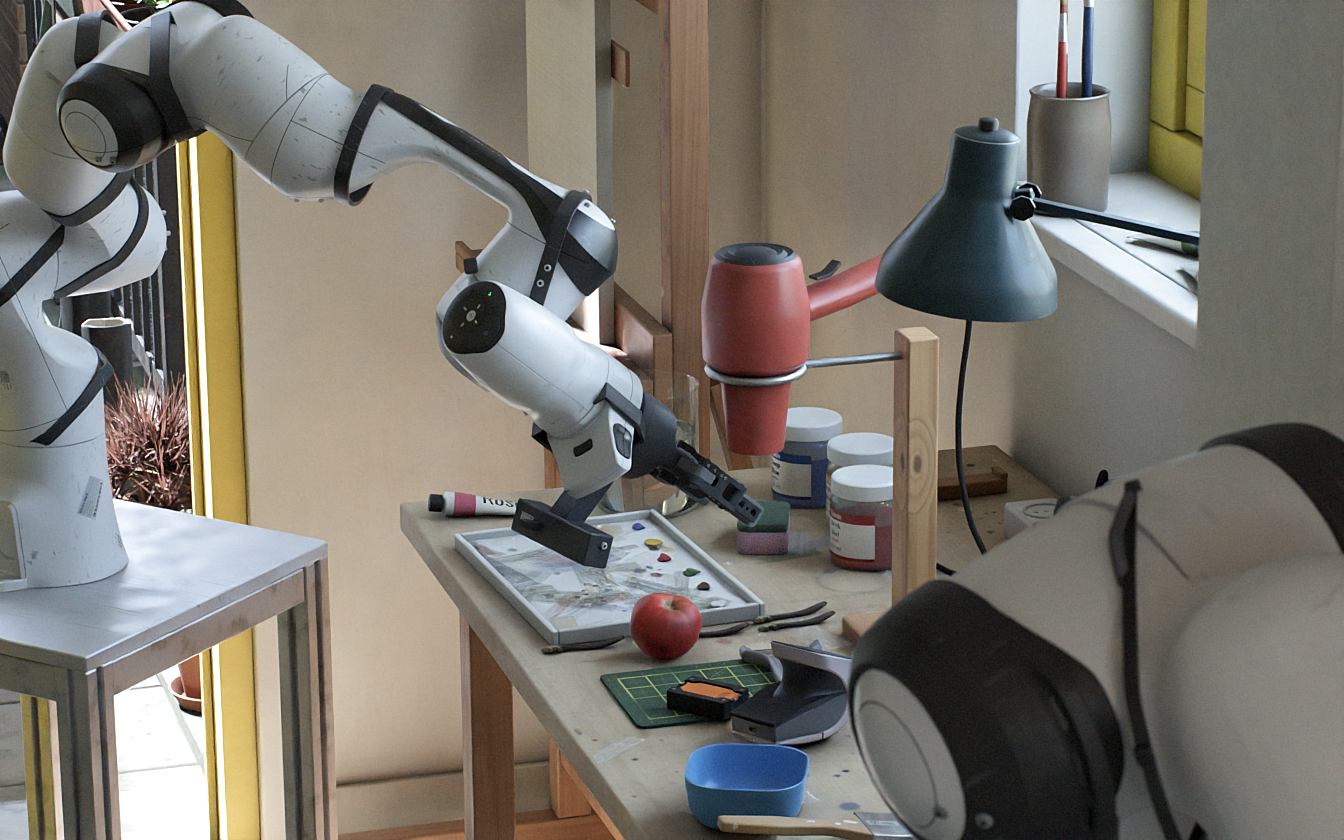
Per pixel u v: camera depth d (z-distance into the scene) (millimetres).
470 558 3803
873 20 4467
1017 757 1327
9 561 3864
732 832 3097
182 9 3572
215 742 5007
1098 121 3909
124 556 3919
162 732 5439
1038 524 1400
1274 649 1278
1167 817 1313
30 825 4258
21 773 5298
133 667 3740
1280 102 1871
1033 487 4023
